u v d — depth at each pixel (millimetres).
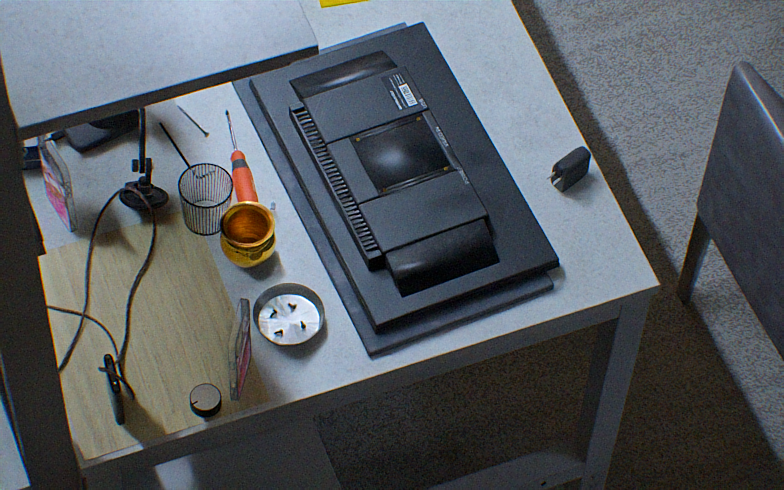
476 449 4068
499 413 4111
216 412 3153
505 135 3445
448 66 3470
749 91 3641
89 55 2485
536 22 4626
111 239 3313
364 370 3205
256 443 3737
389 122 3365
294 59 2509
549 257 3279
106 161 3392
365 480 4025
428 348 3228
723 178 3835
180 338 3223
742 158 3730
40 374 2899
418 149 3340
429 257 3250
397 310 3219
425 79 3453
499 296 3264
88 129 3400
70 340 3215
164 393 3172
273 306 3249
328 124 3357
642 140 4467
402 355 3221
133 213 3341
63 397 2968
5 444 3119
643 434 4096
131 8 2524
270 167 3396
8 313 2754
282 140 3381
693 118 4502
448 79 3455
